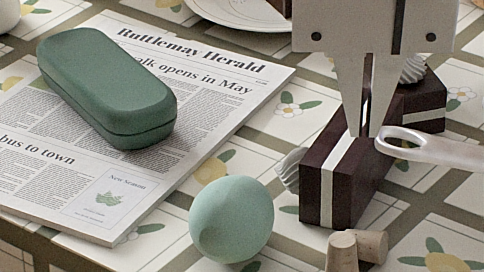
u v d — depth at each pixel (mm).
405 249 1012
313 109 1174
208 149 1116
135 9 1335
